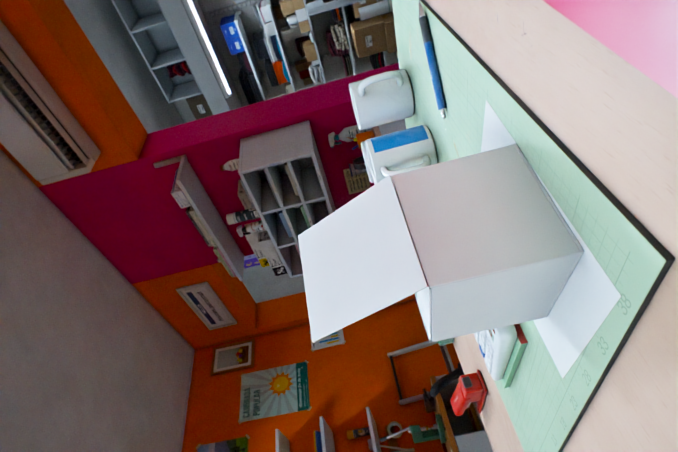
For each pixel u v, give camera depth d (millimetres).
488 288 290
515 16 291
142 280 3117
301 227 2619
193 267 3076
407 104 679
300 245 377
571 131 257
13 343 2028
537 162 302
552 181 287
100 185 2477
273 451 3071
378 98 674
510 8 295
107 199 2555
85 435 2331
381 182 339
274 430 3177
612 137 220
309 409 3224
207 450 3190
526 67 294
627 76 198
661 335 221
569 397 351
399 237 305
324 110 2291
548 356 375
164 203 2625
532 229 283
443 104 499
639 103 195
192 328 3632
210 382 3596
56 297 2373
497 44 331
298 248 2582
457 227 296
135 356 2965
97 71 2184
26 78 1885
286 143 2208
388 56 4797
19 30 1851
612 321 255
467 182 317
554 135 277
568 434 377
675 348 212
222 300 3396
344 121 2353
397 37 693
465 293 291
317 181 2420
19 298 2127
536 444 480
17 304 2106
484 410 777
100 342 2642
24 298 2157
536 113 296
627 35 147
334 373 3383
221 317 3546
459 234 293
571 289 298
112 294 2882
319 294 337
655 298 218
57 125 2019
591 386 305
